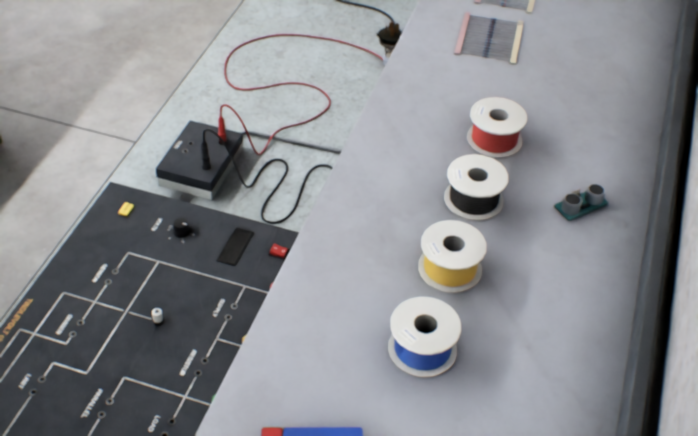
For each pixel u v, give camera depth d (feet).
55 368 3.755
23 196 8.877
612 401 2.263
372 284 2.503
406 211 2.699
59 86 10.059
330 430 2.136
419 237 2.628
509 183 2.792
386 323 2.412
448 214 2.695
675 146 2.727
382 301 2.463
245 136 5.028
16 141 9.422
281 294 2.471
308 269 2.534
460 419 2.217
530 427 2.207
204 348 3.843
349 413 2.221
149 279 4.094
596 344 2.382
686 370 1.922
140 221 4.338
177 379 3.734
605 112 3.040
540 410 2.240
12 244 8.446
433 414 2.225
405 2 5.980
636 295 2.500
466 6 3.453
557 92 3.107
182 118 5.120
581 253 2.601
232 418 2.203
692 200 2.451
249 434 2.174
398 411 2.228
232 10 11.159
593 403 2.258
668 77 3.181
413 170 2.822
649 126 2.996
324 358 2.330
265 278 4.115
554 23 3.390
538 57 3.242
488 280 2.523
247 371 2.297
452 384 2.286
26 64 10.316
